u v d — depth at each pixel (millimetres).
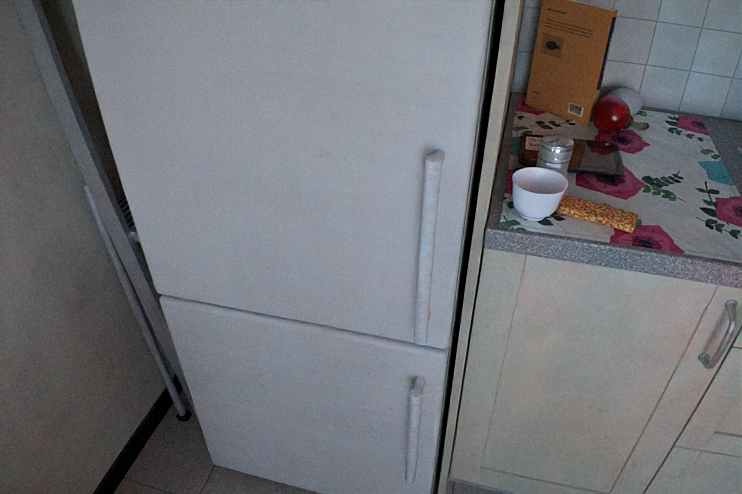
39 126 1022
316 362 1073
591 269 882
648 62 1192
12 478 1068
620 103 1075
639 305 907
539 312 972
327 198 827
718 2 1078
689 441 1056
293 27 683
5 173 961
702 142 1103
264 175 833
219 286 1014
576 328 972
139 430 1506
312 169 802
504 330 1009
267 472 1394
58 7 1006
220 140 816
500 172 991
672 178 975
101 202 1124
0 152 941
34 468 1128
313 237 881
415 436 1030
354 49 679
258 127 784
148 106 813
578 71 1116
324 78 713
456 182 752
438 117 703
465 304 973
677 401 1001
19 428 1075
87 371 1275
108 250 1208
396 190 785
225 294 1023
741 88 1163
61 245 1136
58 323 1159
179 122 816
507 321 994
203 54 738
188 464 1498
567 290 928
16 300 1033
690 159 1039
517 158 1035
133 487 1435
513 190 844
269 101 754
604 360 999
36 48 936
